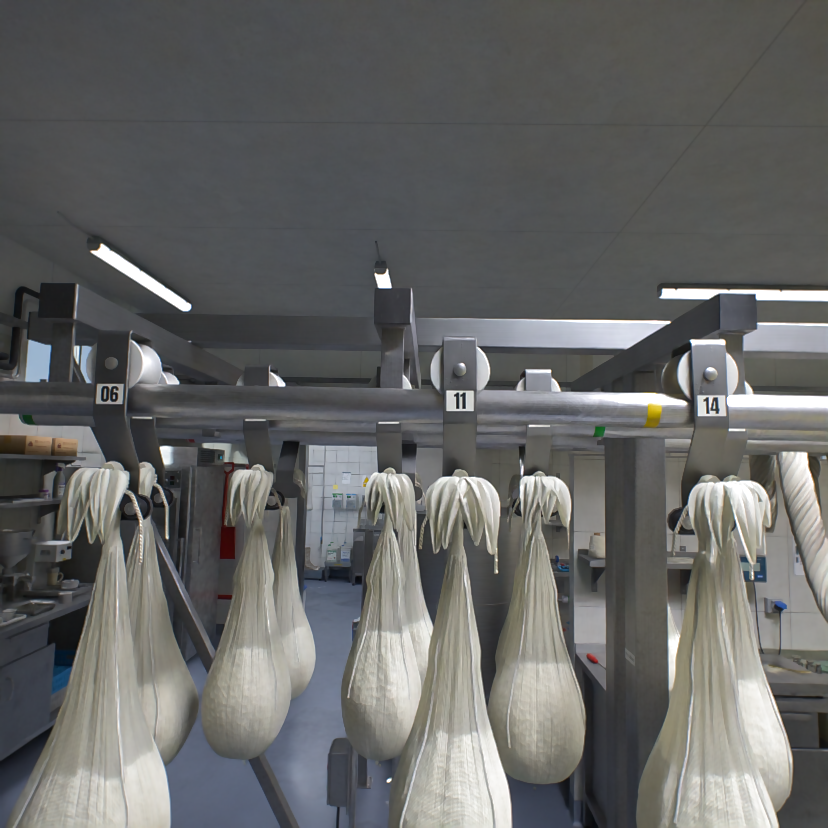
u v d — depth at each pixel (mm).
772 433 882
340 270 4495
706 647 646
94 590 675
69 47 2135
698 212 3363
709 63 2143
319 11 1939
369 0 1889
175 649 898
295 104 2442
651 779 665
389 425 886
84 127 2645
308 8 1928
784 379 6252
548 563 879
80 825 601
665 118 2481
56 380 760
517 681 827
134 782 644
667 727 668
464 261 4241
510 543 3597
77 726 636
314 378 6254
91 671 652
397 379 750
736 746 619
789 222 3468
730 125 2520
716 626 650
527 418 681
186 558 5260
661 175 2955
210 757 3574
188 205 3421
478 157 2824
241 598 866
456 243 3906
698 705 638
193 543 5276
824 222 3457
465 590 666
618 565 1115
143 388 693
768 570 3074
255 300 5369
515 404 677
